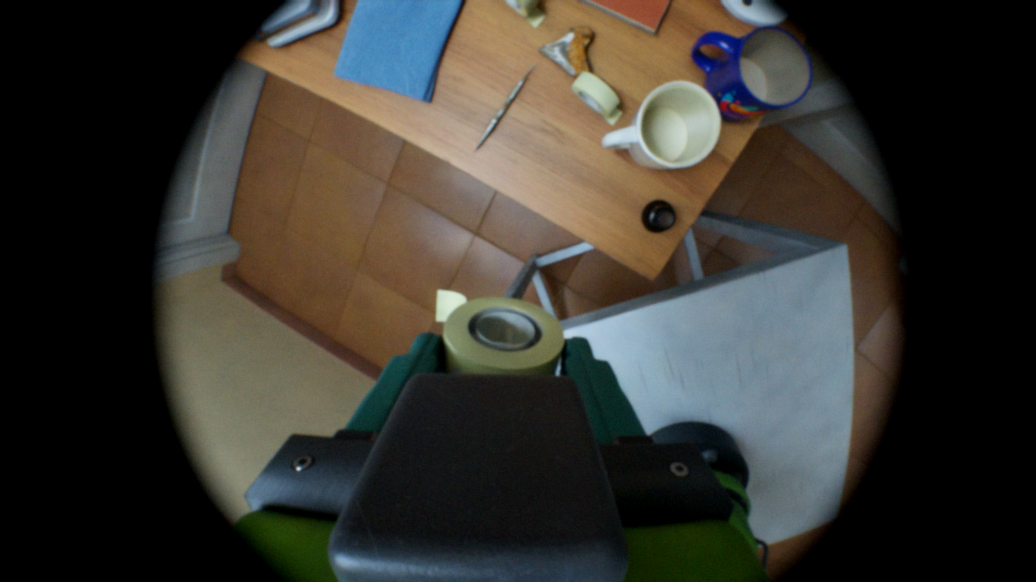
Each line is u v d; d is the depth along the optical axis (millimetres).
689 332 434
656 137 392
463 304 163
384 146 1226
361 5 381
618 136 328
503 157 430
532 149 422
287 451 65
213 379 1044
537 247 1269
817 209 1084
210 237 1345
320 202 1331
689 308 424
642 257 446
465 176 1223
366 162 1254
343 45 401
